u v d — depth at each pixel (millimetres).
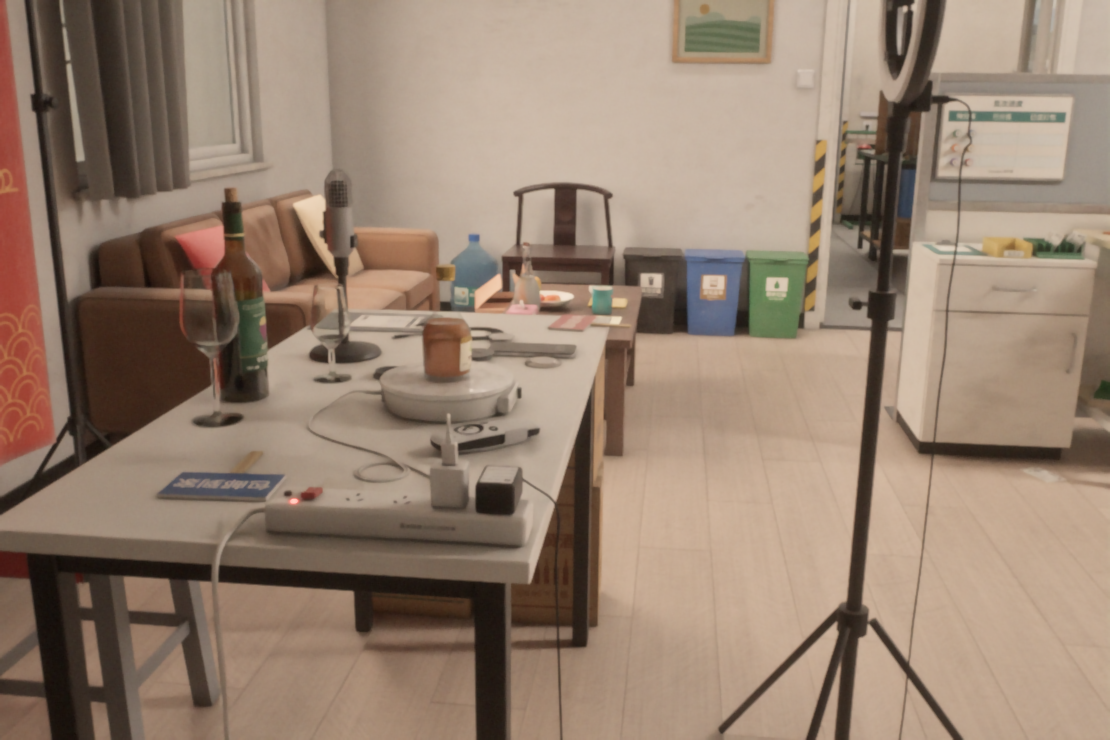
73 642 1174
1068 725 2044
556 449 1366
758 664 2257
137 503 1173
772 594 2577
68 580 1160
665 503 3148
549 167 5493
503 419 1416
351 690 2144
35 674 2188
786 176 5364
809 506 3135
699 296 5308
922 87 1323
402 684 2168
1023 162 3654
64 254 3183
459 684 2170
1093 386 3739
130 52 3170
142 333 3189
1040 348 3424
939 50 9769
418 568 1050
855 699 2128
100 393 3262
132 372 3227
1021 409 3482
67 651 1164
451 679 2188
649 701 2115
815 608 2508
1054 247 3423
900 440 3749
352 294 4028
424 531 1074
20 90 2937
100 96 3033
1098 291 3751
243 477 1241
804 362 4843
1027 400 3472
